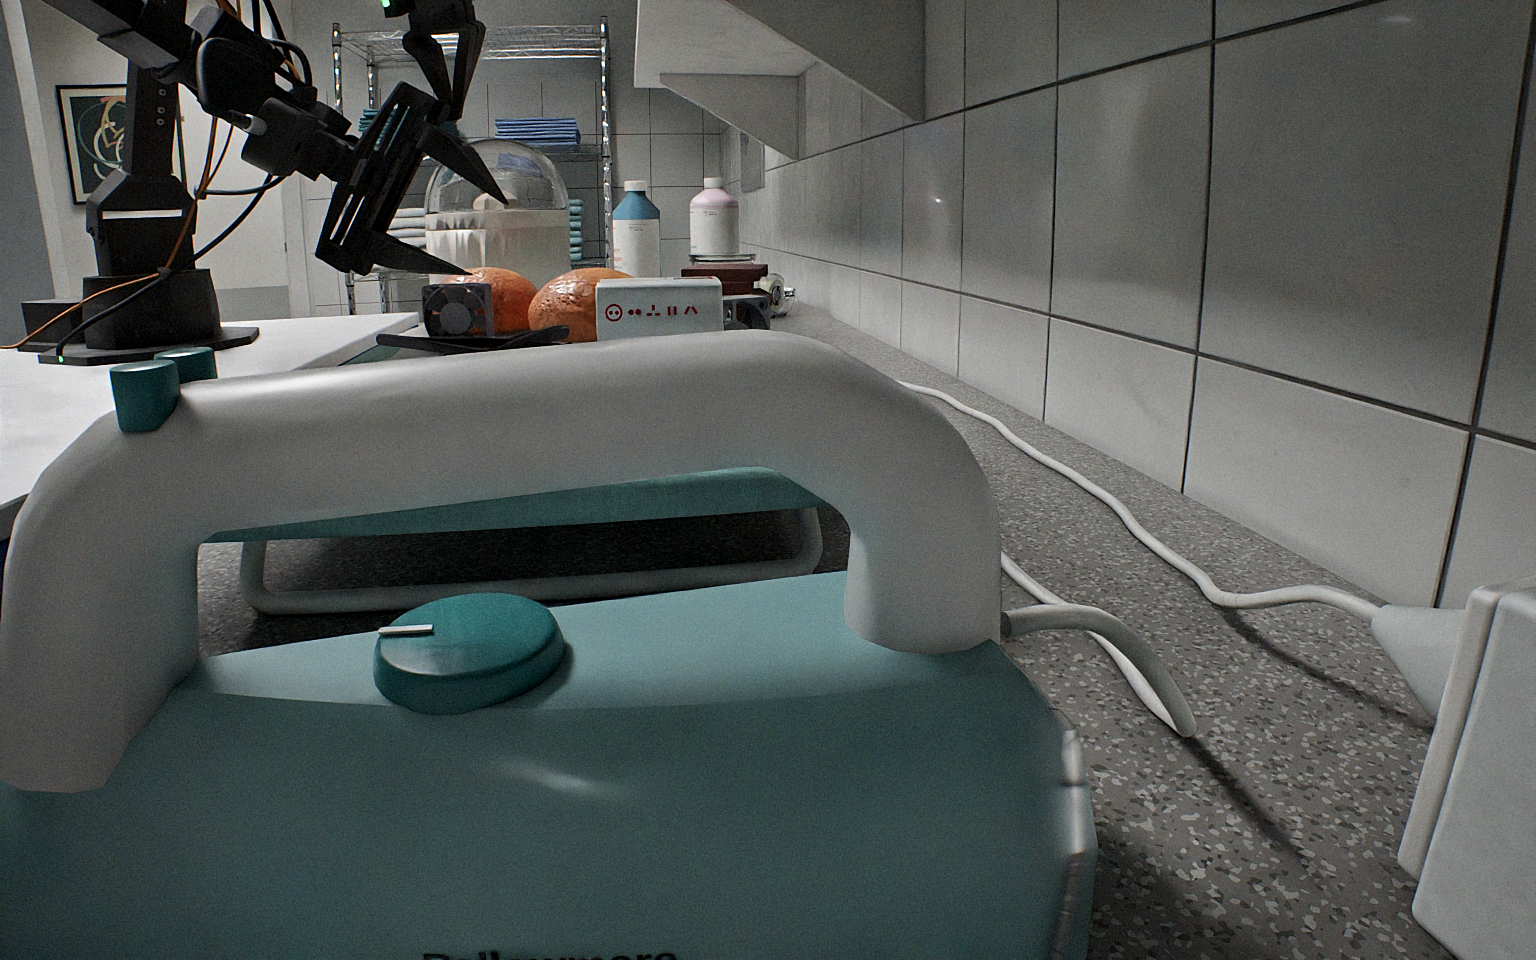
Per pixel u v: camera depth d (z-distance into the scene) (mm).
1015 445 615
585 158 2934
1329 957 169
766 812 144
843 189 1337
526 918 136
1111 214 589
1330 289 389
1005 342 781
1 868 138
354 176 559
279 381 143
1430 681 198
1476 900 160
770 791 145
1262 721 264
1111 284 596
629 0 2841
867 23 917
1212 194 475
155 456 131
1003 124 753
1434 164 321
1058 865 150
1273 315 432
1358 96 358
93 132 3591
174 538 139
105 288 694
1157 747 255
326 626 331
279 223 3918
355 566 394
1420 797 178
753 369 157
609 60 2842
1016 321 756
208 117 3720
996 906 148
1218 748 251
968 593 172
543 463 150
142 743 142
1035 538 438
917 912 145
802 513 394
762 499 314
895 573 172
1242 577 380
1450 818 166
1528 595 153
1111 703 282
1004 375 787
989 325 815
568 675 163
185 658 152
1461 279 313
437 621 170
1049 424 703
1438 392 328
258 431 136
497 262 847
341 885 135
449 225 837
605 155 2565
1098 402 623
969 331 866
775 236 1973
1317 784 229
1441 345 325
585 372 151
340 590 344
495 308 656
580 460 151
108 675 137
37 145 2578
